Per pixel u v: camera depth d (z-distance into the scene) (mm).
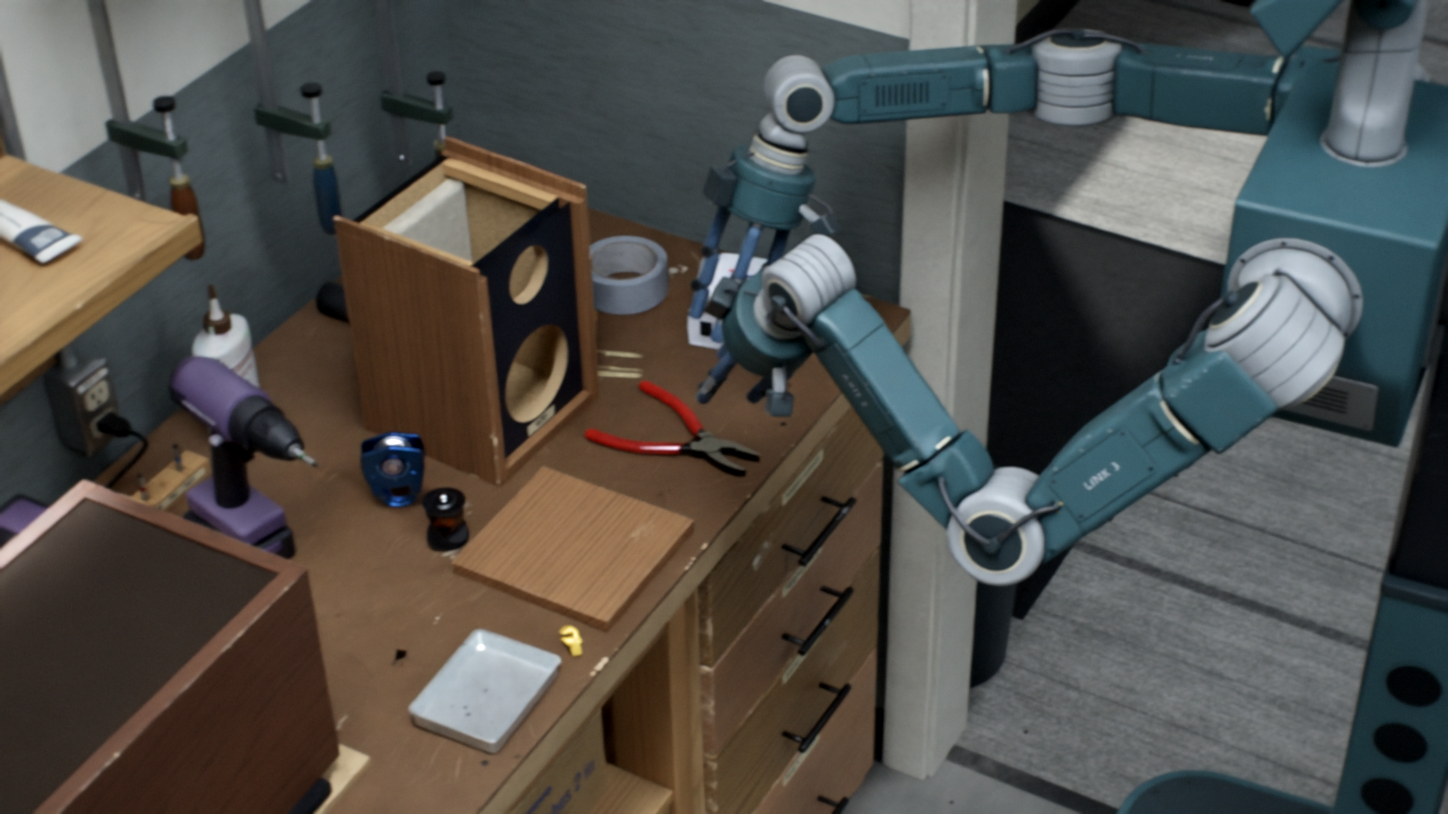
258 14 2590
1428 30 5177
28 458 2608
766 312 2322
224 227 2793
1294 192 2158
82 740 1963
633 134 3023
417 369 2609
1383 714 2527
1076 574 3792
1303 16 2066
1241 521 3890
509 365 2600
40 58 2431
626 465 2675
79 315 2173
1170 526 3882
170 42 2604
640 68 2953
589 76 3005
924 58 2542
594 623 2461
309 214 2938
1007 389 4170
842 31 2757
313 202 2938
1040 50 2532
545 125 3095
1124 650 3653
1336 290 2127
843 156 2864
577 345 2714
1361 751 2572
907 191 2826
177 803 2050
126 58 2548
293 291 2958
